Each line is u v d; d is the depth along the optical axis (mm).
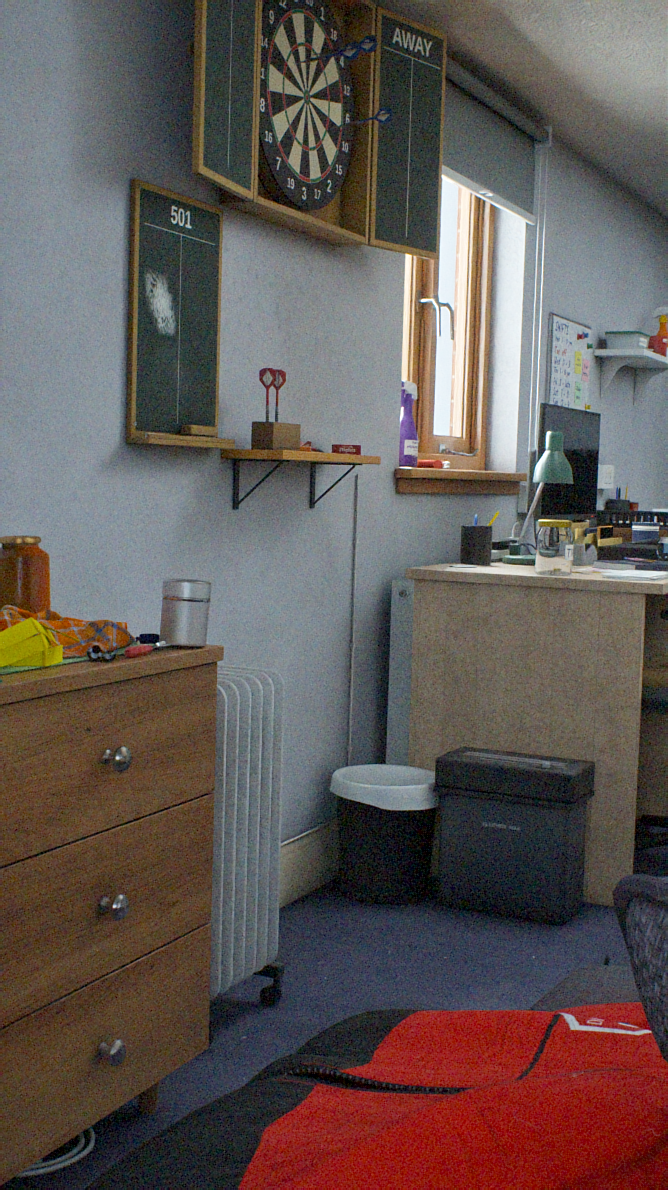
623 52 3649
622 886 542
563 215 4694
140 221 2516
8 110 2202
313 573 3231
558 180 4625
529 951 2919
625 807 3219
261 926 2514
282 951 2873
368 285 3395
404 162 3270
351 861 3230
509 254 4393
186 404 2688
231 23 2582
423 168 3323
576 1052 889
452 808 3186
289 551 3121
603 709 3228
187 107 2649
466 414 4386
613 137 4546
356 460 3070
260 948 2518
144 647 1960
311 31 2957
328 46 3029
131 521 2570
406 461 3712
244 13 2637
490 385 4445
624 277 5405
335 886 3340
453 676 3385
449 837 3194
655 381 5931
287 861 3179
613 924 3114
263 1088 848
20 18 2213
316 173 3016
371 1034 937
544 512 3788
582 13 3356
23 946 1731
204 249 2710
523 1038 910
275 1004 2585
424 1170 619
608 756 3229
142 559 2609
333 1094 844
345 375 3314
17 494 2279
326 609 3302
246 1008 2561
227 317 2824
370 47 2910
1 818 1679
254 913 2473
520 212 4242
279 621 3099
